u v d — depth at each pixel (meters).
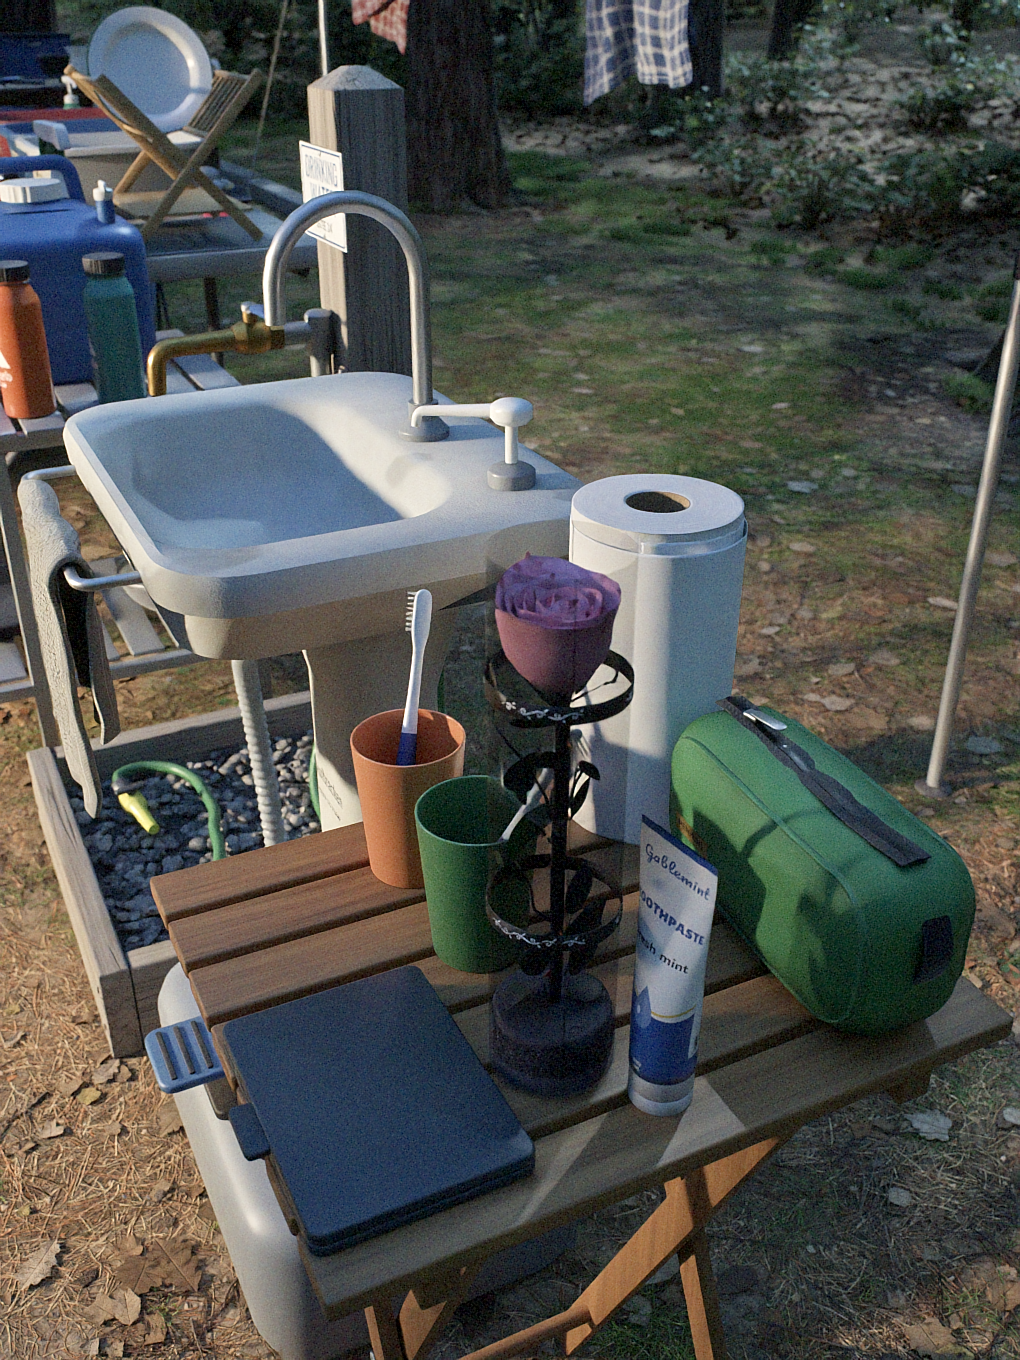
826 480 3.500
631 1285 1.081
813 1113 0.700
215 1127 1.302
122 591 2.354
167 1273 1.352
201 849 1.896
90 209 2.054
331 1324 1.235
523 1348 1.156
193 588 0.873
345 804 1.217
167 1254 1.373
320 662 1.151
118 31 2.484
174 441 1.210
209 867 0.882
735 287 5.698
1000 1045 1.645
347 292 1.593
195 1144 1.427
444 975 0.786
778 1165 1.479
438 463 1.070
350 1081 0.690
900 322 5.091
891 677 2.515
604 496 0.856
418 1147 0.650
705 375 4.428
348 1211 0.616
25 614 2.004
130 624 2.233
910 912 0.677
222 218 2.764
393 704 1.163
